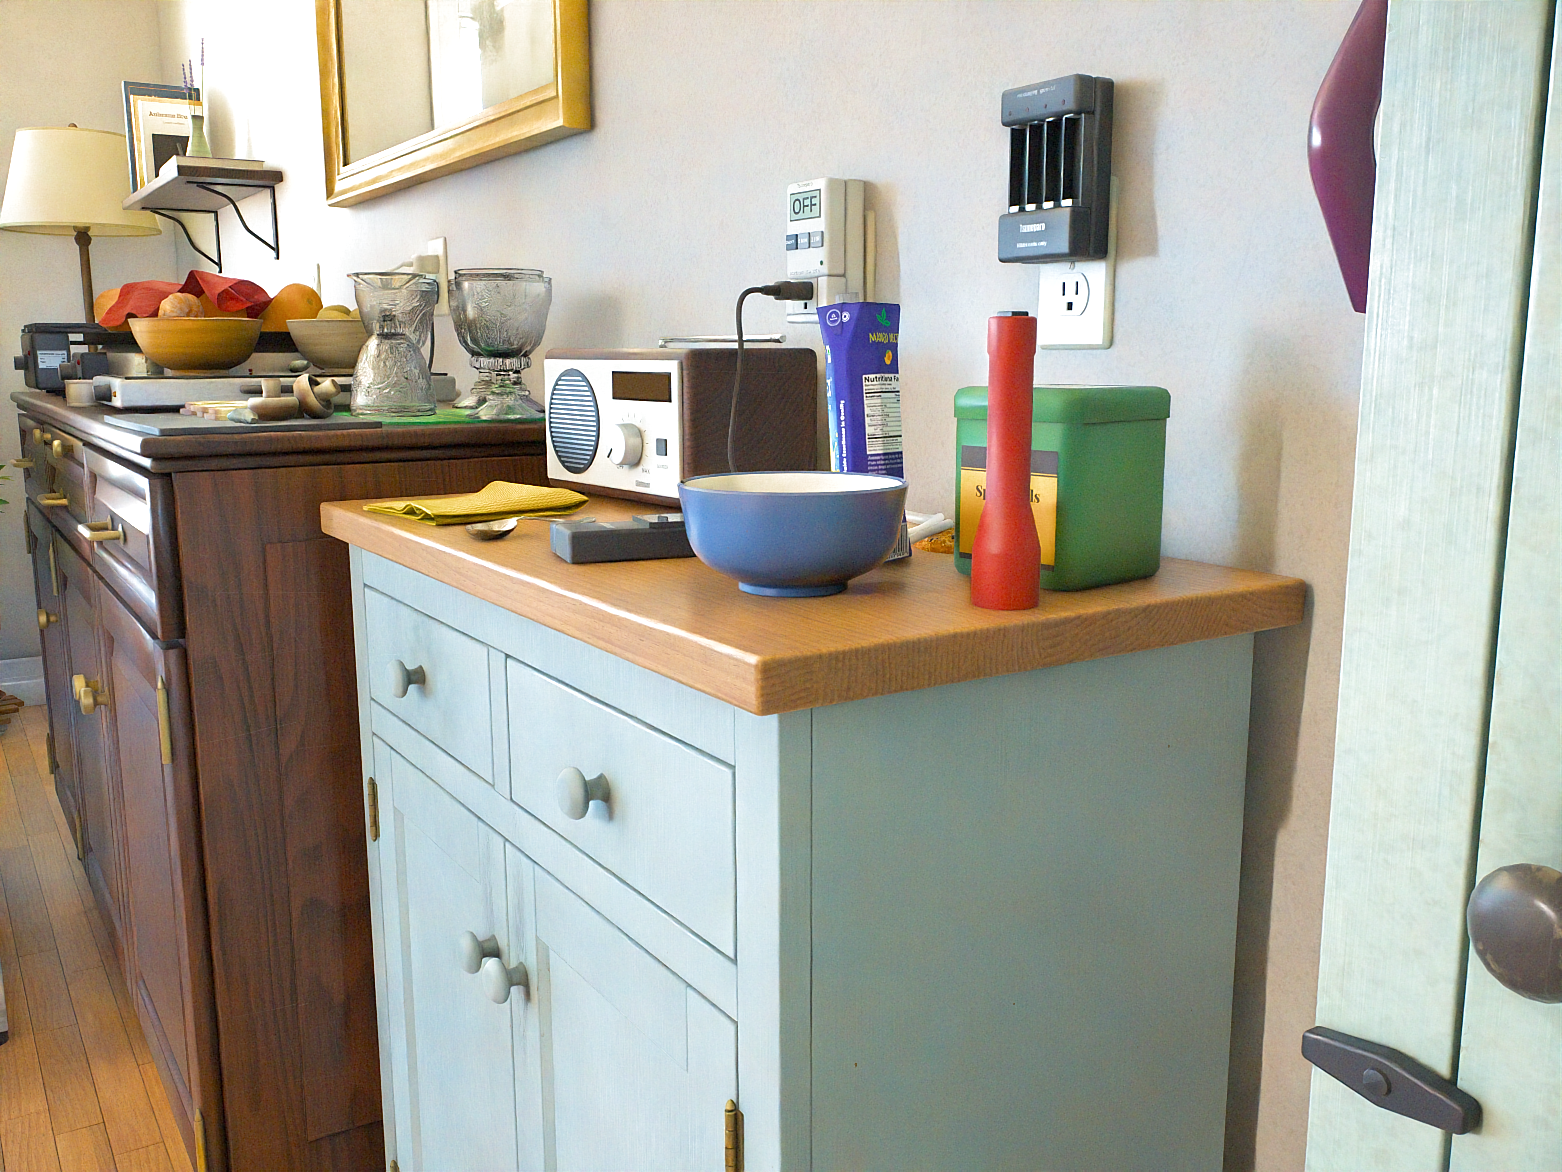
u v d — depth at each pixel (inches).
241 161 108.94
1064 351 37.80
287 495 49.28
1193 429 34.28
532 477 54.29
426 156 76.85
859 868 26.27
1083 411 28.96
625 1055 32.69
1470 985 13.34
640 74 56.86
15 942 89.59
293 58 102.26
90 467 61.78
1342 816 14.43
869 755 25.99
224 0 119.47
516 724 35.91
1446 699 13.31
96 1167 64.87
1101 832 29.86
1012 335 26.99
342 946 52.72
